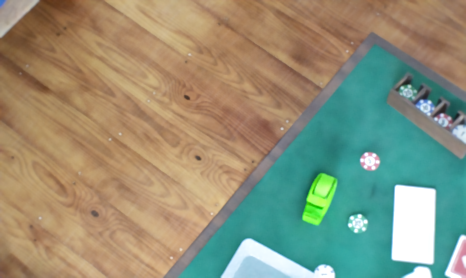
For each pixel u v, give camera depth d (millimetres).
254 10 3113
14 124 2935
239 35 3074
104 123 2939
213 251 1990
